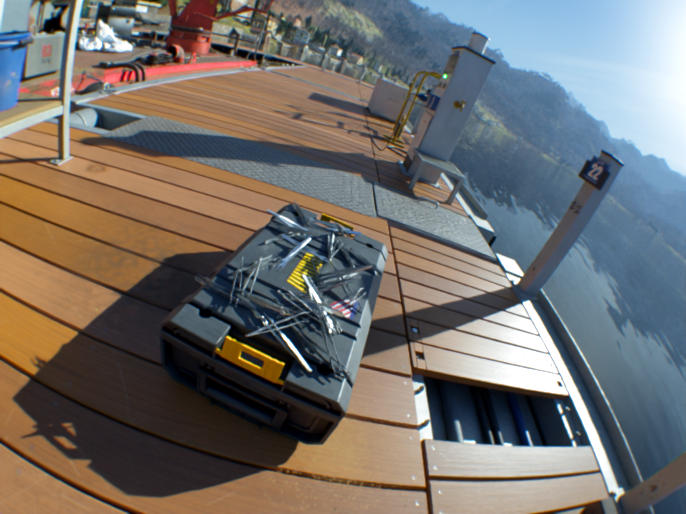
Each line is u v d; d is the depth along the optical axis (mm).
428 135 2170
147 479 405
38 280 592
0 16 637
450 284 1241
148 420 485
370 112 4553
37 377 437
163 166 1236
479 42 1835
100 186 975
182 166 1290
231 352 477
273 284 625
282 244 744
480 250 1633
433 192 2214
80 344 534
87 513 313
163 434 478
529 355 1034
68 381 465
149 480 405
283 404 510
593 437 776
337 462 551
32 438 352
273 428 552
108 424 446
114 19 4847
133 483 389
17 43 572
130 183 1053
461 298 1185
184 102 2139
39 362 459
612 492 596
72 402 442
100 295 647
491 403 931
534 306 1354
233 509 421
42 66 1684
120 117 1620
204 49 5396
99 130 1332
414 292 1109
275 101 3107
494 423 869
